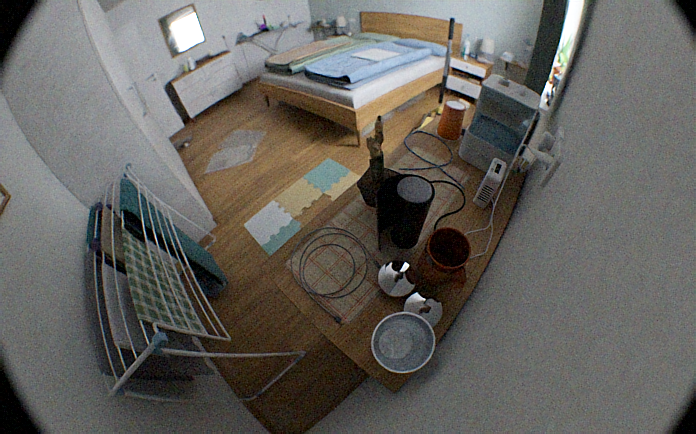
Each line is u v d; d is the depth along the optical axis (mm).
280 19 2824
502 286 265
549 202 255
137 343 318
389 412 253
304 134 2089
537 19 1175
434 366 278
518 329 146
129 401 256
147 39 1454
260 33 2506
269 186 1715
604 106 134
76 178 501
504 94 397
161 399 322
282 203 1591
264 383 913
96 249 411
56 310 183
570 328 81
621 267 61
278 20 2814
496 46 1794
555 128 407
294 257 483
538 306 139
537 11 1099
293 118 2300
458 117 610
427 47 2089
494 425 75
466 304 395
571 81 342
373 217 529
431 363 303
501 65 1933
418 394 232
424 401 196
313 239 506
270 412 813
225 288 1241
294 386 911
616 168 95
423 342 296
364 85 1625
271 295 1214
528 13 1196
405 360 310
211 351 991
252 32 2664
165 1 1240
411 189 358
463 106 604
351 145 1930
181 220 1246
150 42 1525
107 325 322
